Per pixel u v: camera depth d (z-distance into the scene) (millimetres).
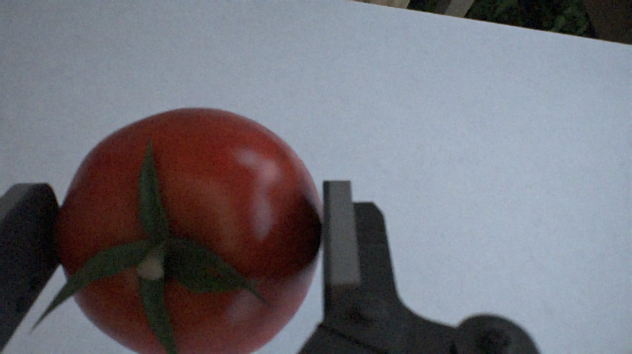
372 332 75
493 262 298
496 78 382
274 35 350
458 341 74
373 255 98
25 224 111
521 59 400
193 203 104
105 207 106
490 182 329
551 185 340
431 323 83
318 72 342
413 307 272
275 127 311
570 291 301
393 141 327
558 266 308
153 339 109
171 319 107
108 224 106
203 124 113
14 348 218
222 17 347
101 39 313
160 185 105
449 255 294
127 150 109
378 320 77
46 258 119
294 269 111
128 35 320
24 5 313
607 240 327
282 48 345
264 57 337
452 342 75
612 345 289
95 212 107
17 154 263
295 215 112
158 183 105
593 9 755
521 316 284
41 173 261
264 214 106
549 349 278
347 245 95
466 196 318
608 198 346
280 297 111
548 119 372
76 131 278
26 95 282
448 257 293
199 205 104
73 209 110
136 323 108
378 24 381
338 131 321
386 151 321
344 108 331
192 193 104
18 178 257
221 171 105
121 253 106
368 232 105
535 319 286
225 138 110
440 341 80
